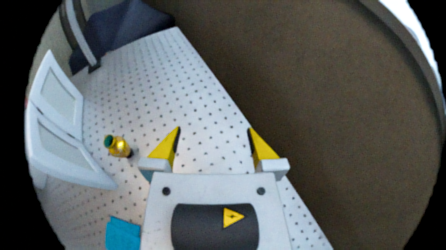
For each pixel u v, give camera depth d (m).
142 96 0.318
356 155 0.246
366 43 0.149
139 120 0.289
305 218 0.241
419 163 0.099
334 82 0.242
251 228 0.062
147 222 0.065
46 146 0.082
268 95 0.462
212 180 0.096
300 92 0.338
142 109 0.303
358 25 0.145
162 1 1.351
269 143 0.587
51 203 0.117
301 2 0.211
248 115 0.653
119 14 0.647
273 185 0.097
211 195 0.087
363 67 0.174
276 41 0.327
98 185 0.162
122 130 0.272
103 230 0.164
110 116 0.280
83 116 0.264
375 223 0.203
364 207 0.241
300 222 0.237
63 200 0.151
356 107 0.217
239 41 0.463
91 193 0.193
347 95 0.226
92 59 0.314
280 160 0.123
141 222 0.198
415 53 0.067
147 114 0.299
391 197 0.163
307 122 0.357
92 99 0.291
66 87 0.198
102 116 0.276
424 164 0.085
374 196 0.211
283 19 0.273
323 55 0.237
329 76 0.247
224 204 0.079
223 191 0.090
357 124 0.226
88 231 0.147
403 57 0.097
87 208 0.173
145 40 0.425
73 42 0.828
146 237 0.058
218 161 0.277
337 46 0.201
